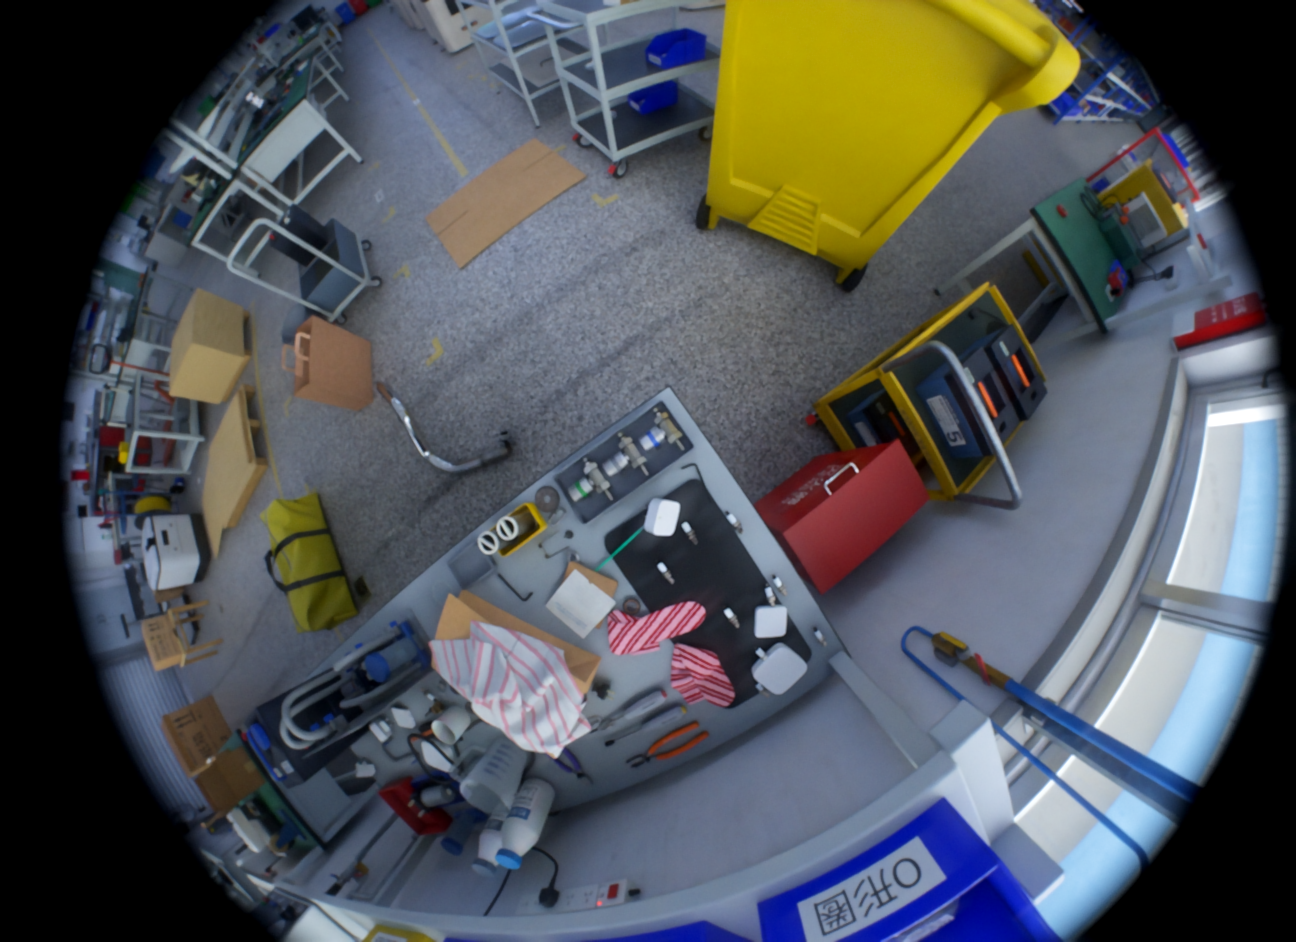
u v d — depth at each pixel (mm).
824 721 525
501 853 349
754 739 589
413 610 582
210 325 991
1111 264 628
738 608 580
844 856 114
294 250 914
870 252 1039
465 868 450
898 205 773
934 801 115
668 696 577
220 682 1259
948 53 274
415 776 561
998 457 503
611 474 560
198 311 875
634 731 559
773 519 929
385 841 602
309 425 1354
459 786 546
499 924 117
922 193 680
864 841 114
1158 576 224
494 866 357
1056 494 510
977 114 366
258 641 1293
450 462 1294
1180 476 256
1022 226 736
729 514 579
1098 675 244
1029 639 341
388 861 484
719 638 577
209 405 1366
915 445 996
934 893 64
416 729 569
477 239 1380
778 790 431
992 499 588
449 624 524
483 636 512
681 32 794
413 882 393
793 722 573
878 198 804
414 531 1333
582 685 477
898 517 761
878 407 1000
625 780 568
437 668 517
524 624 578
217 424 1359
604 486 558
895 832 114
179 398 1111
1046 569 409
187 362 862
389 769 561
